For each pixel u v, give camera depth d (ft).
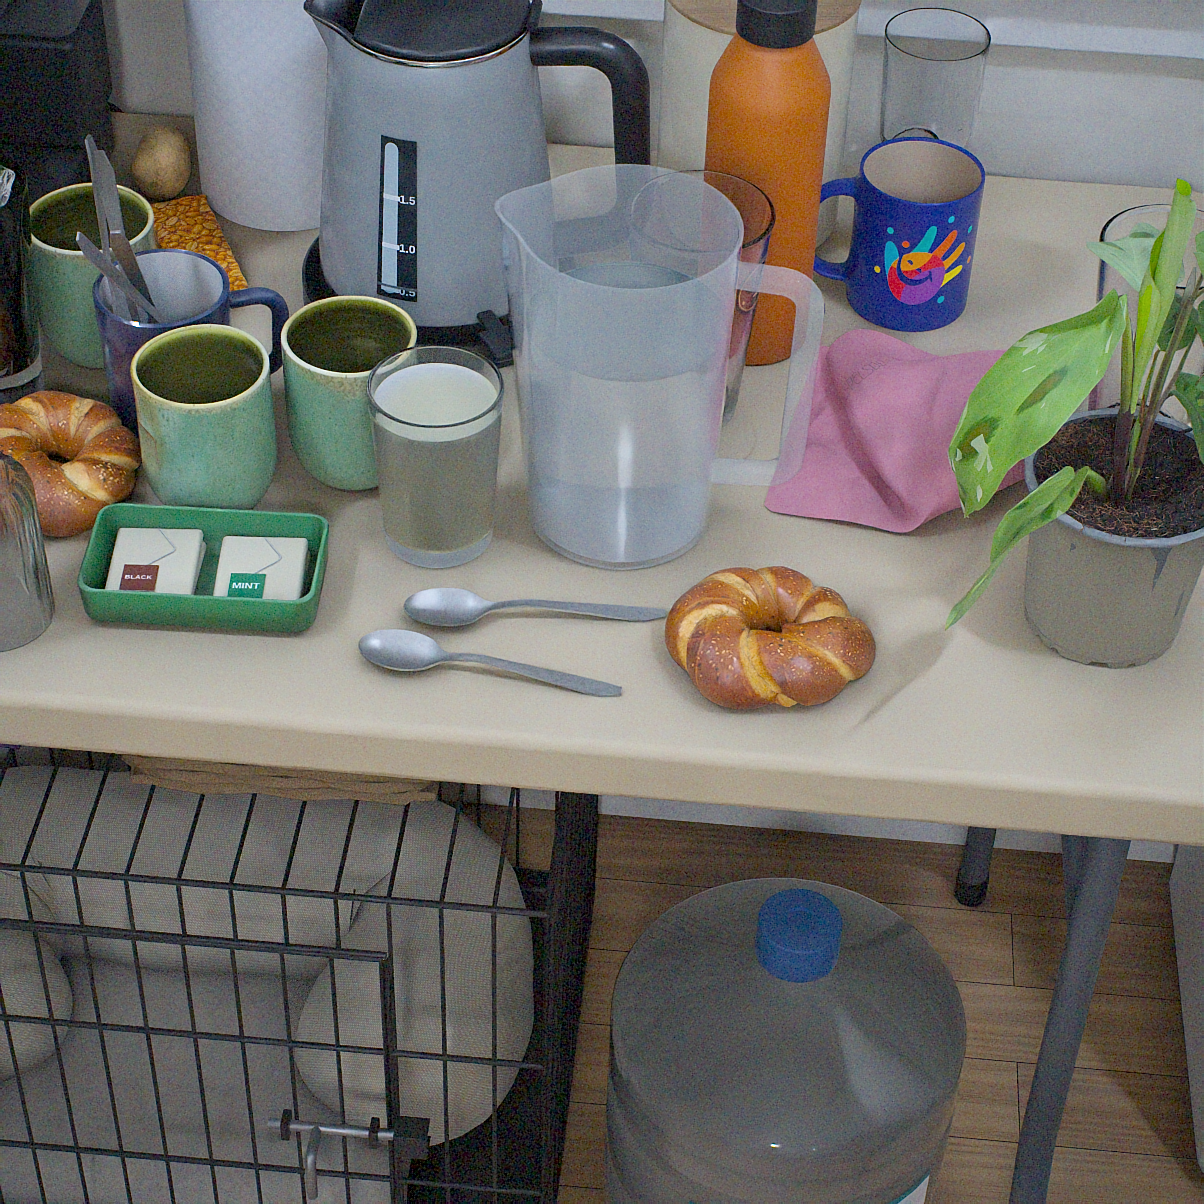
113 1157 6.399
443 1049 5.631
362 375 4.737
